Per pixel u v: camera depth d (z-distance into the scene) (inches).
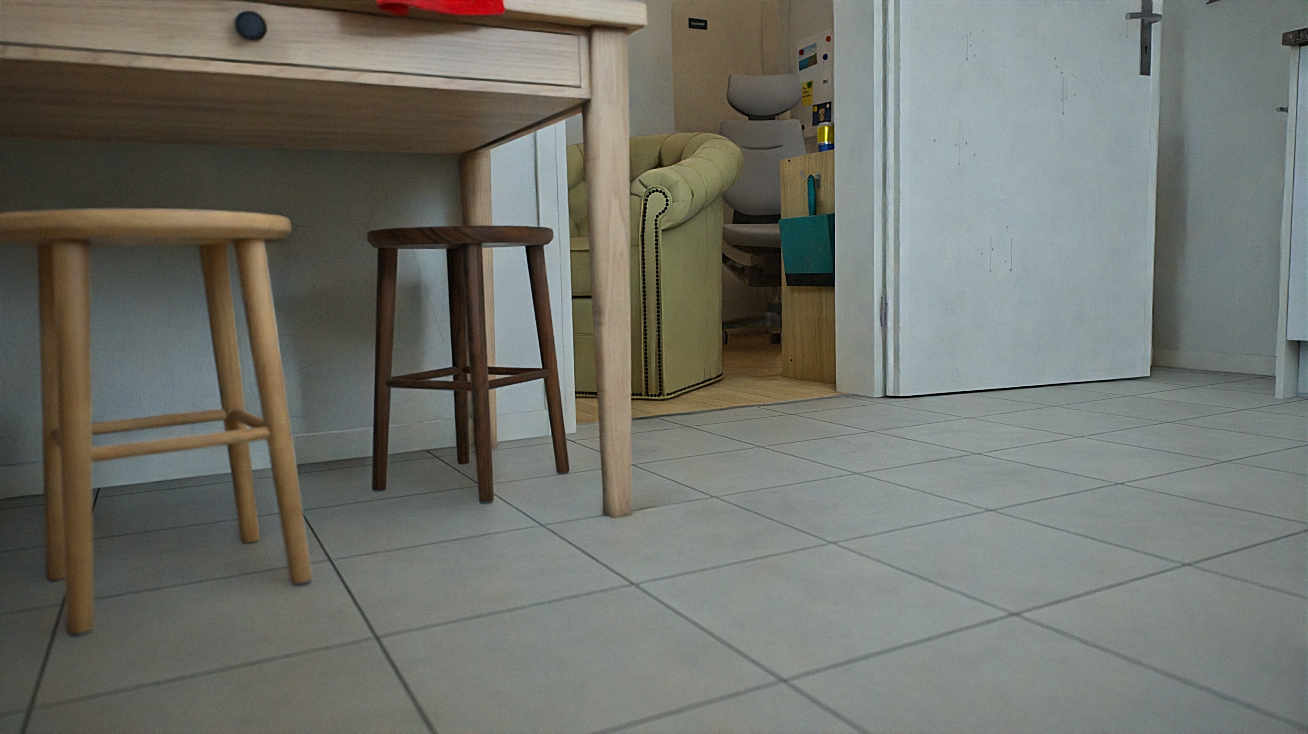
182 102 49.87
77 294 38.14
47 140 63.33
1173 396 95.61
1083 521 51.23
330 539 51.56
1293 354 92.54
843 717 29.82
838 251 103.59
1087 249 105.21
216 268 48.06
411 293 75.96
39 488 64.26
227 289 48.62
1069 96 102.44
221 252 48.13
